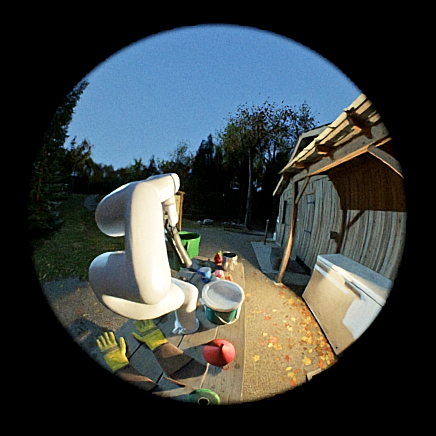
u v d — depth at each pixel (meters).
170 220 0.457
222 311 0.324
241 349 0.208
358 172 0.594
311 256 1.804
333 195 1.273
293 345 0.358
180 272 0.823
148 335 0.206
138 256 0.092
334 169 1.150
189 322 0.296
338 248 1.036
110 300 0.082
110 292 0.073
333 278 0.624
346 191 0.928
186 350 0.193
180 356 0.150
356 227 0.699
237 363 0.138
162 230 0.158
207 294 0.409
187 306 0.276
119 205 0.106
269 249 3.530
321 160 0.731
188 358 0.148
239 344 0.237
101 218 0.107
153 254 0.113
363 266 0.380
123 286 0.073
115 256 0.098
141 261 0.093
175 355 0.150
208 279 0.732
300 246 2.392
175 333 0.272
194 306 0.314
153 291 0.088
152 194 0.148
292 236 1.505
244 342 0.245
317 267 0.988
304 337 0.393
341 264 0.640
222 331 0.318
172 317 0.366
